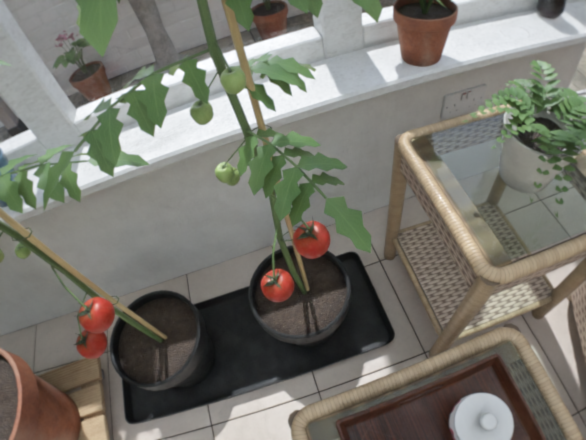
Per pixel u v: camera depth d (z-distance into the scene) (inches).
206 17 14.05
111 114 13.98
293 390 40.15
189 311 38.60
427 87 36.84
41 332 49.61
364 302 44.58
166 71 79.88
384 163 44.75
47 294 45.70
